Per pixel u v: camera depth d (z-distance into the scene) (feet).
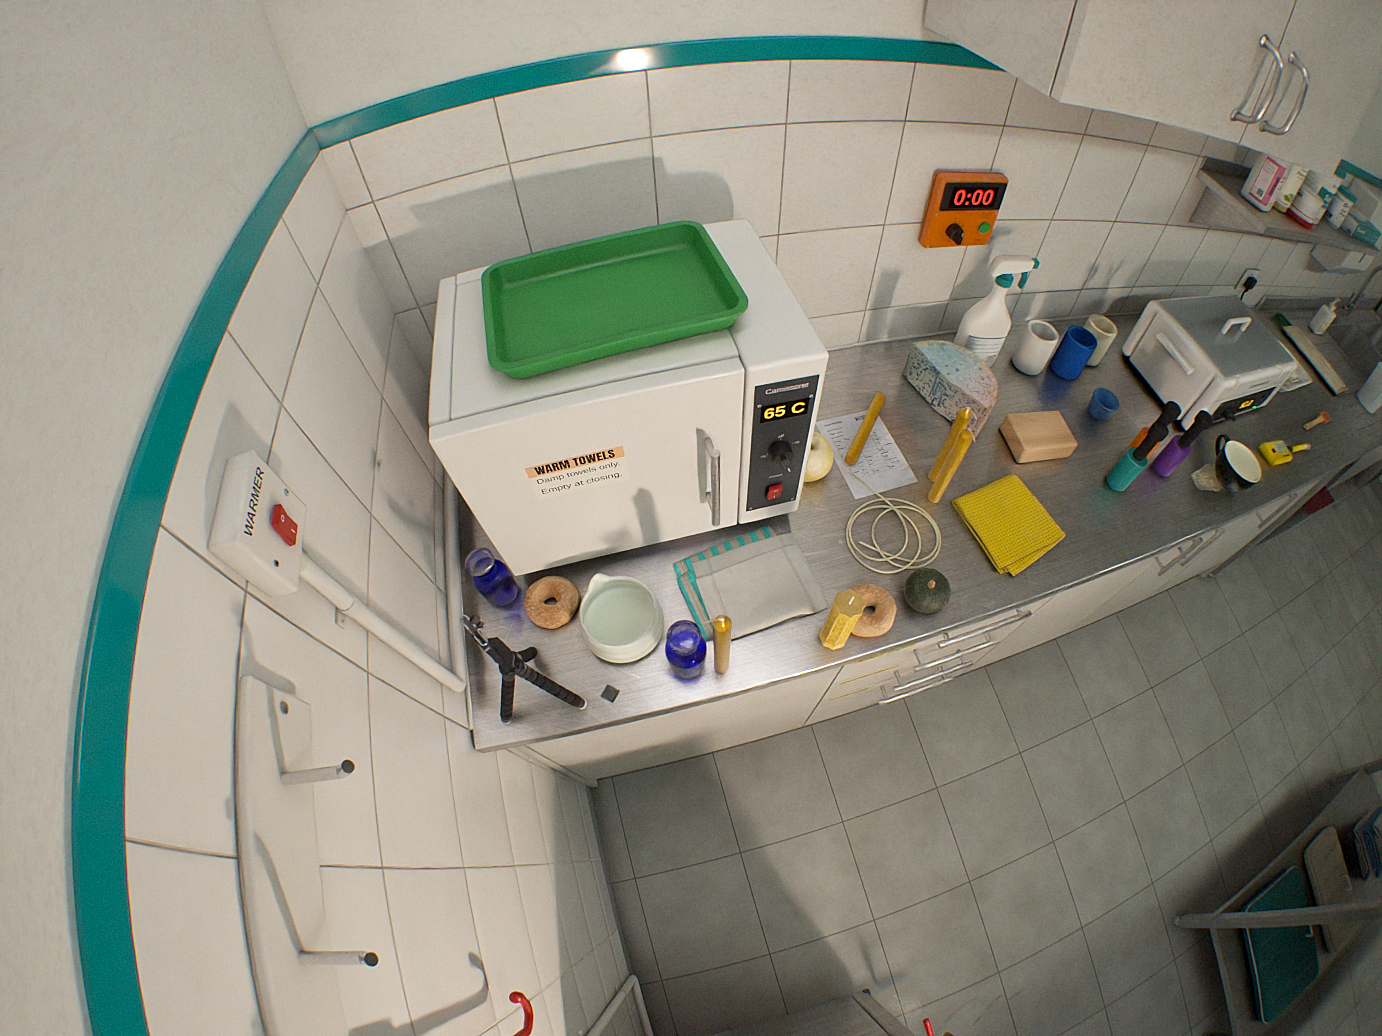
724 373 2.083
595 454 2.265
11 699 0.464
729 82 2.196
